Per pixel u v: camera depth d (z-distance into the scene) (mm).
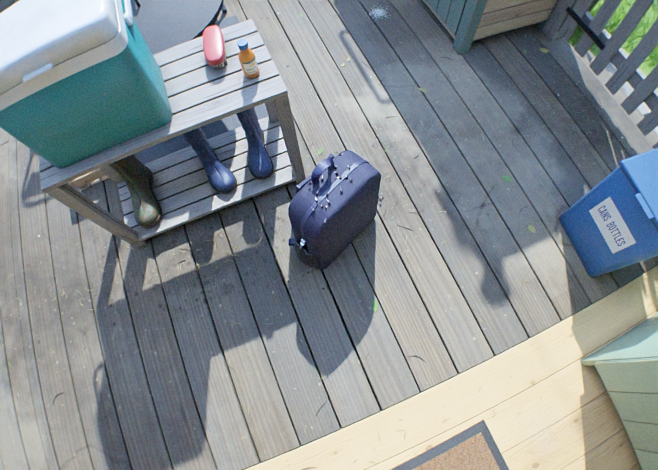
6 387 1202
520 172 1431
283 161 1409
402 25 1715
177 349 1243
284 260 1339
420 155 1469
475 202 1393
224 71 984
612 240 1109
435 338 1232
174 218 1343
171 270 1339
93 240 1389
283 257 1343
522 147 1470
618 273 1282
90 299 1312
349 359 1218
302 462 1116
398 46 1668
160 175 1406
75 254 1372
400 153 1474
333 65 1639
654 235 936
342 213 997
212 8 1181
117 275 1338
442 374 1192
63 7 633
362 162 1035
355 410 1164
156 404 1183
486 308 1259
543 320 1237
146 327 1271
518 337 1222
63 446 1135
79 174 900
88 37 629
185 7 1155
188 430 1154
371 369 1205
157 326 1272
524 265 1305
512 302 1263
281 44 1694
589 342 1205
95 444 1139
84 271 1348
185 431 1153
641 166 962
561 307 1250
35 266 1360
